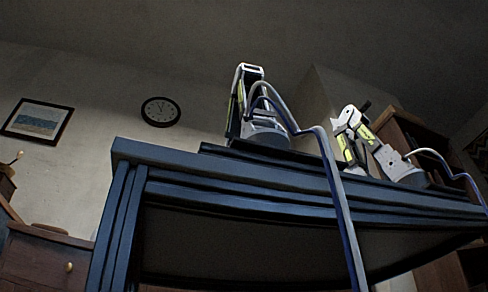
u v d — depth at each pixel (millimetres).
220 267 602
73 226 1145
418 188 433
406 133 1435
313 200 319
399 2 1654
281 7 1751
